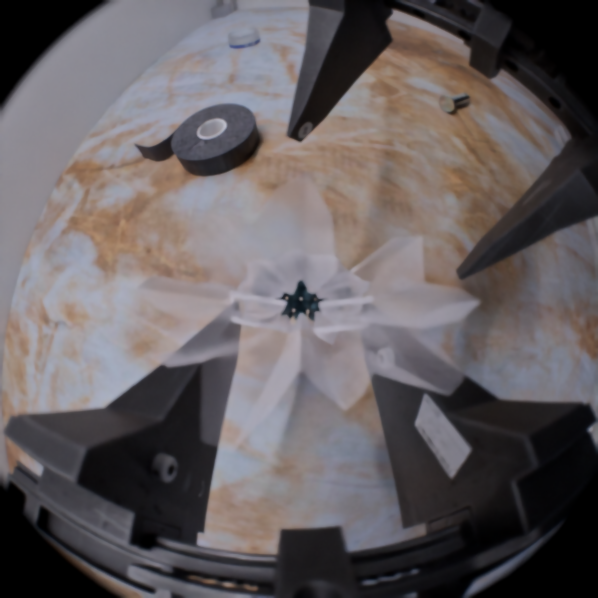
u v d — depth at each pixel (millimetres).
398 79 252
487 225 200
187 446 53
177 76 272
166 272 198
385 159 216
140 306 193
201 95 252
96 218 216
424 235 198
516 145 227
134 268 201
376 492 155
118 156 235
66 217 221
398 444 65
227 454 166
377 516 149
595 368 157
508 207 204
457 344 178
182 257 201
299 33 294
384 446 164
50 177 223
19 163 156
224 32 313
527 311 180
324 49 60
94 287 199
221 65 270
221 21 339
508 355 173
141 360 183
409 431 59
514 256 192
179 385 53
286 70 257
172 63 288
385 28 66
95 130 258
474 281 188
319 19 54
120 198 219
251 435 169
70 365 183
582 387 155
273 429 170
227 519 152
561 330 173
